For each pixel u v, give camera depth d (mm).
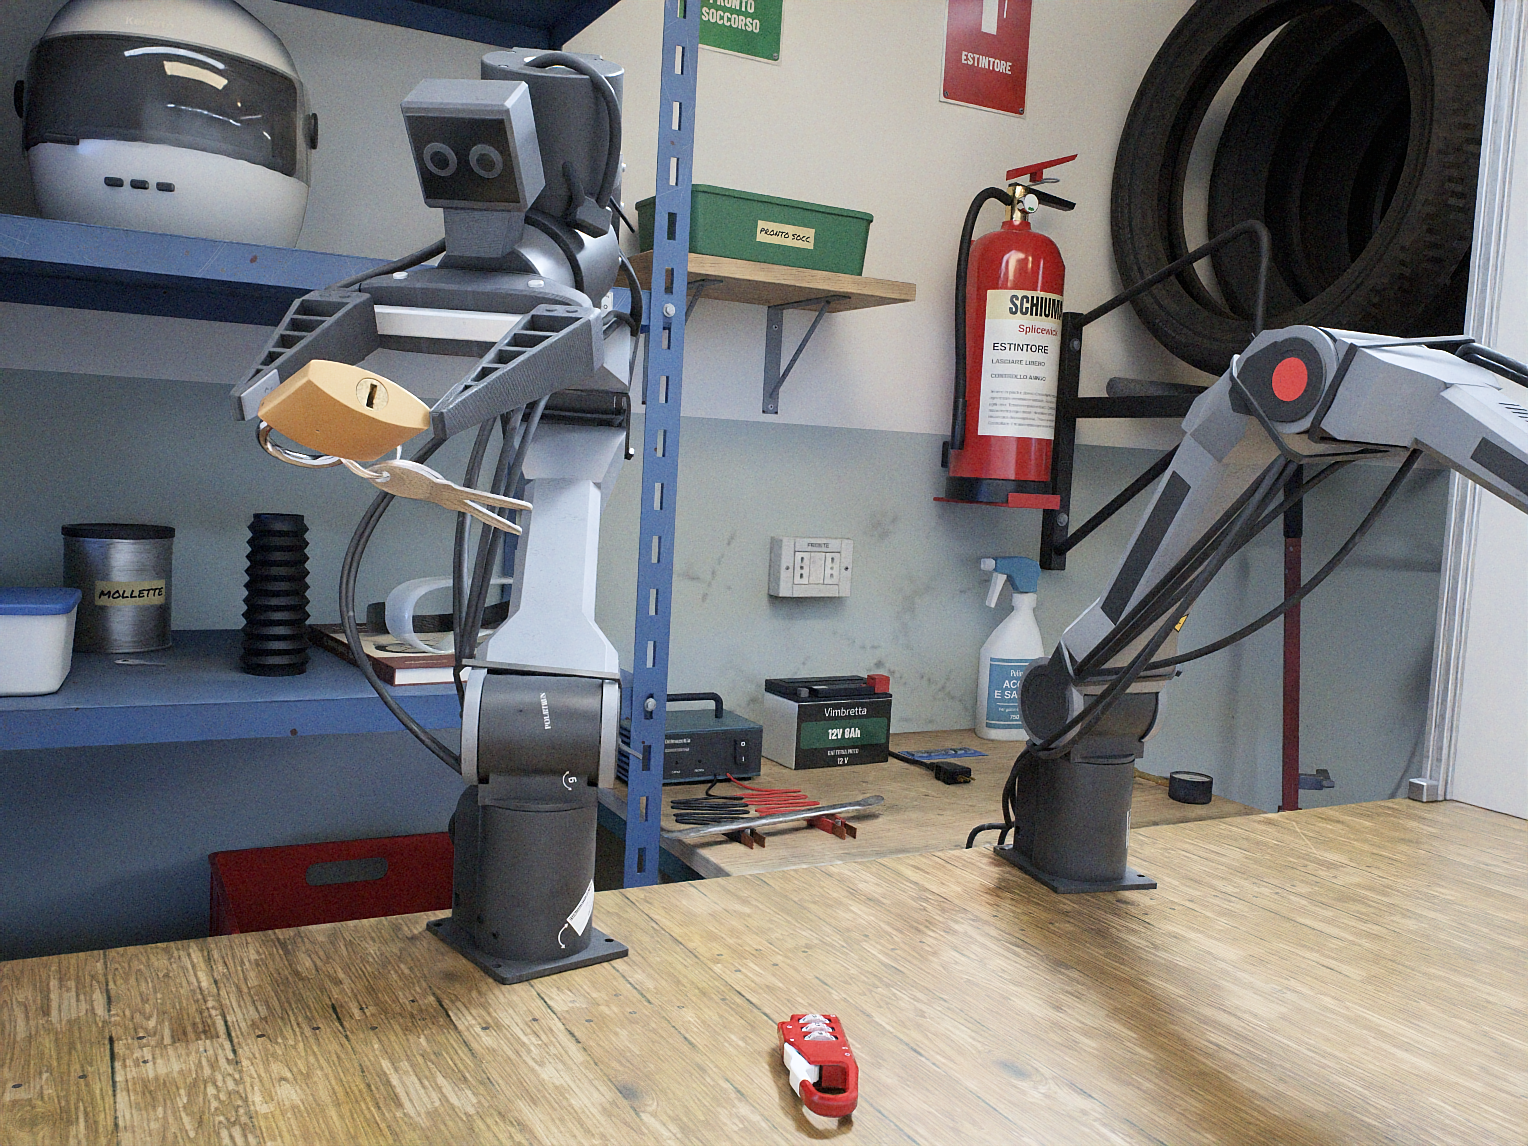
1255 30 1868
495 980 673
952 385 1934
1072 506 2065
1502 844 1047
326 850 1518
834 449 1849
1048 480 1836
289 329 461
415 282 487
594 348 465
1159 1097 584
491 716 681
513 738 681
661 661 1262
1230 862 956
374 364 1541
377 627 1364
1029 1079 595
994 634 1933
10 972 651
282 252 1071
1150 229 1967
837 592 1832
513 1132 524
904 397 1896
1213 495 776
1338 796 2434
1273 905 863
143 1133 509
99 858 1452
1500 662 1155
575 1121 536
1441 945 803
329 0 1469
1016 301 1778
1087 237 2028
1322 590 2360
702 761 1563
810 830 1398
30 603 1049
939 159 1886
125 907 1469
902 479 1908
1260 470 776
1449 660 1177
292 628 1212
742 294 1668
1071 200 2006
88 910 1452
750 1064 595
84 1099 532
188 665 1240
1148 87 1943
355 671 1257
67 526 1288
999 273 1782
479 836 705
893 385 1886
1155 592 765
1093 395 2064
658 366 1232
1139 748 895
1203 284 2152
